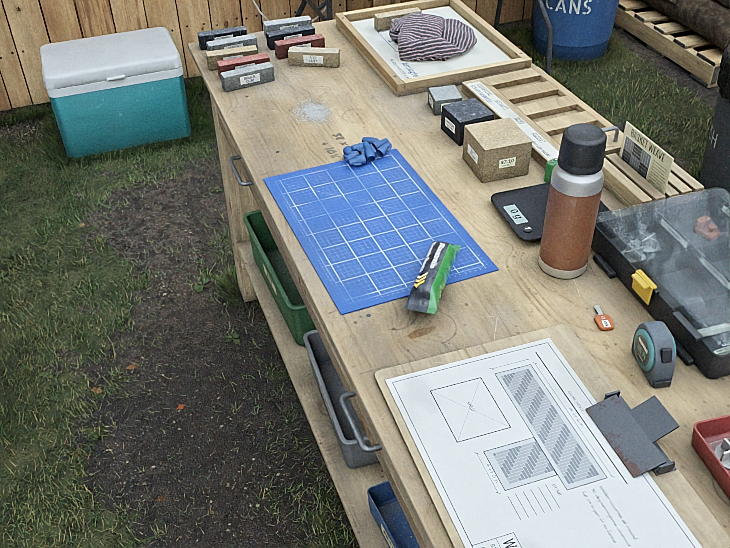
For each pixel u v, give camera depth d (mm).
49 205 3135
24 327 2601
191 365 2475
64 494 2124
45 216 3079
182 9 3652
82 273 2809
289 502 2098
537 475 1118
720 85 2779
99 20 3555
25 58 3541
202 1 3662
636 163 1636
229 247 2921
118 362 2489
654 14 4205
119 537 2025
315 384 2076
